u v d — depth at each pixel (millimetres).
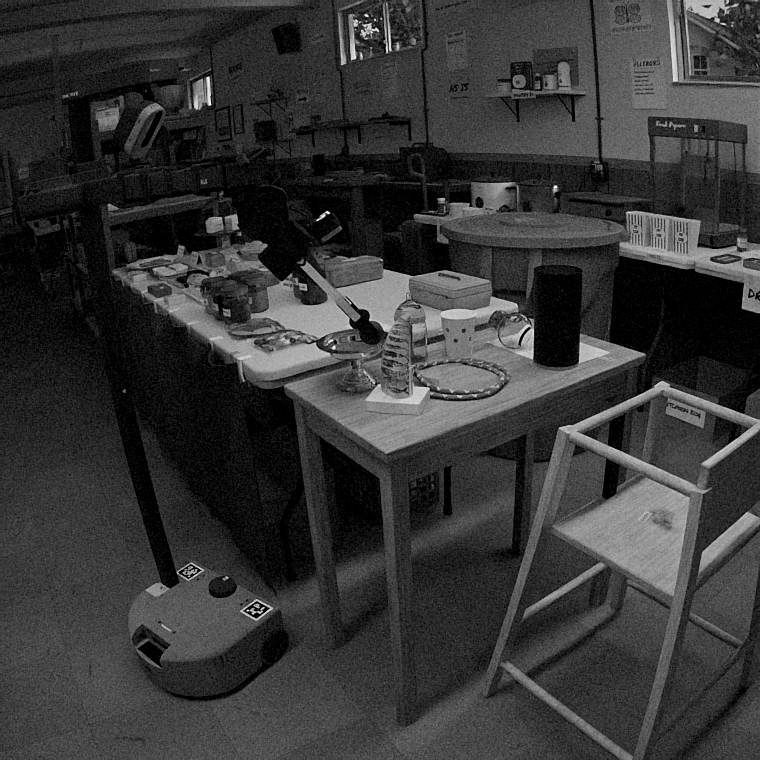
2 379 3754
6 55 5170
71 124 1141
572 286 1220
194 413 1871
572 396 1269
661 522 1123
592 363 1311
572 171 3492
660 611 1550
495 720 1292
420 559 1891
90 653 1526
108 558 1947
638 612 1562
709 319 2983
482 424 1112
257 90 6720
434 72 4228
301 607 1715
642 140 3013
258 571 1755
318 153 5932
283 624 1515
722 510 928
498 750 1209
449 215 3533
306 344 1483
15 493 2357
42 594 1757
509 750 1205
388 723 1312
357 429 1094
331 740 1272
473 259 2185
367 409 1157
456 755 1209
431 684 1417
